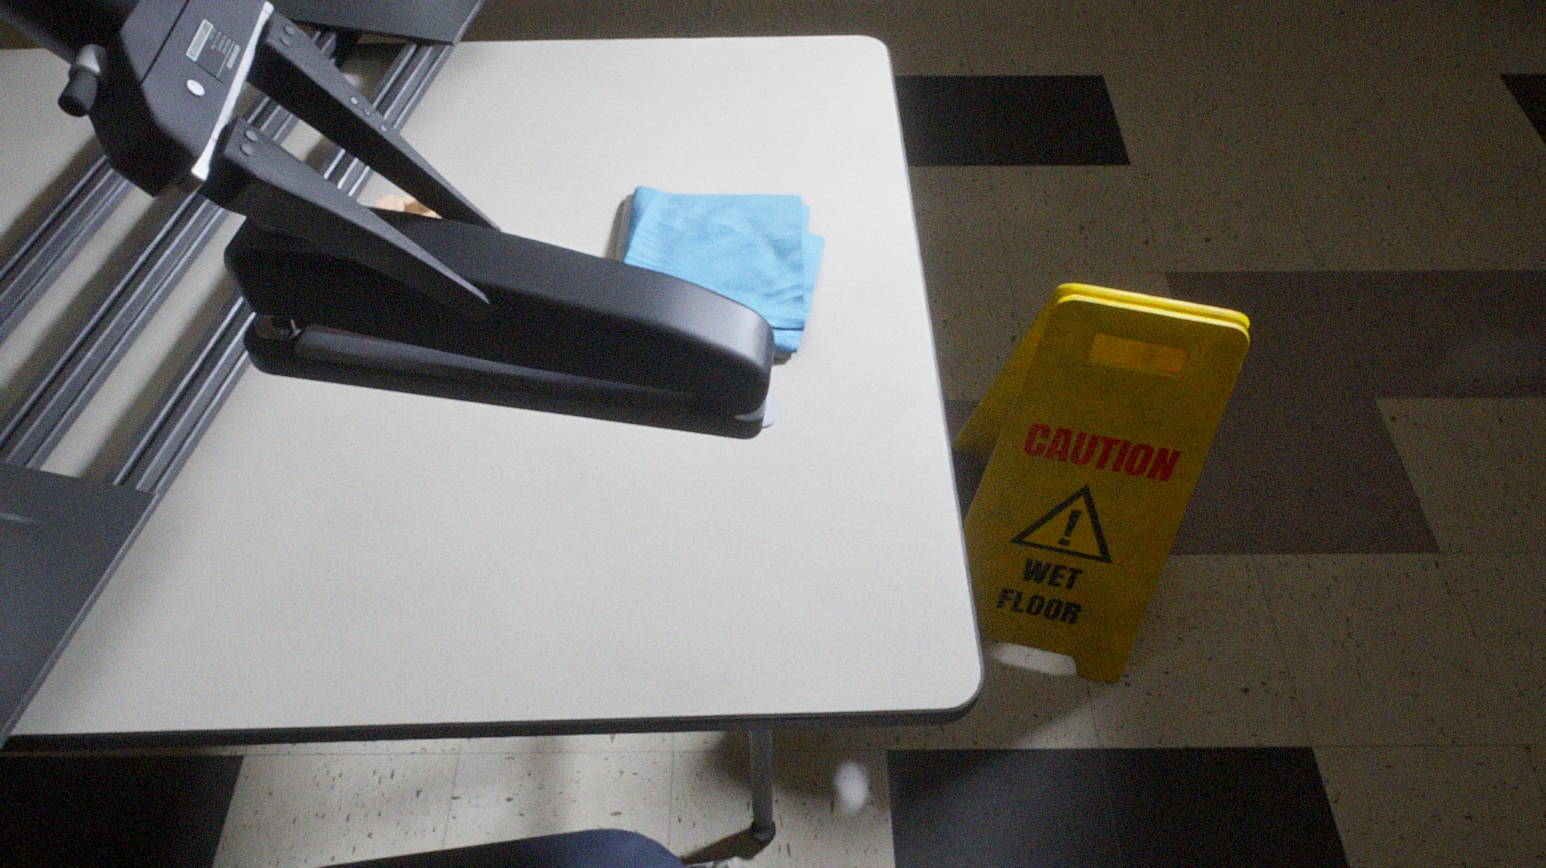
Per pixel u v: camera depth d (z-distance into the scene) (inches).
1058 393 43.42
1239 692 55.51
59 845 50.84
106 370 31.26
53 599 25.65
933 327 70.39
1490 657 56.70
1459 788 52.60
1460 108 84.09
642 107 39.01
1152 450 44.27
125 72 12.20
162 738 25.23
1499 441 65.04
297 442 30.11
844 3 92.43
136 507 27.19
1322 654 56.77
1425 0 92.92
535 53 40.93
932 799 52.22
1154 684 55.76
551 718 25.38
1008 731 54.25
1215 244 75.04
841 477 29.45
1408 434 65.33
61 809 51.84
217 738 25.34
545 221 35.44
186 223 33.67
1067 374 42.66
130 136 12.28
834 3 92.43
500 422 30.54
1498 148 81.24
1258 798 52.29
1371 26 90.61
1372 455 64.40
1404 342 69.72
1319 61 87.68
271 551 28.03
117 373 31.57
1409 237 75.50
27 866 50.28
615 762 53.26
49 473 27.79
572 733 25.91
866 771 53.03
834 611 27.05
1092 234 75.61
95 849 50.74
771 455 29.88
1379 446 64.79
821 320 32.88
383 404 30.91
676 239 34.49
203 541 28.21
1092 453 45.16
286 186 13.70
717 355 17.56
